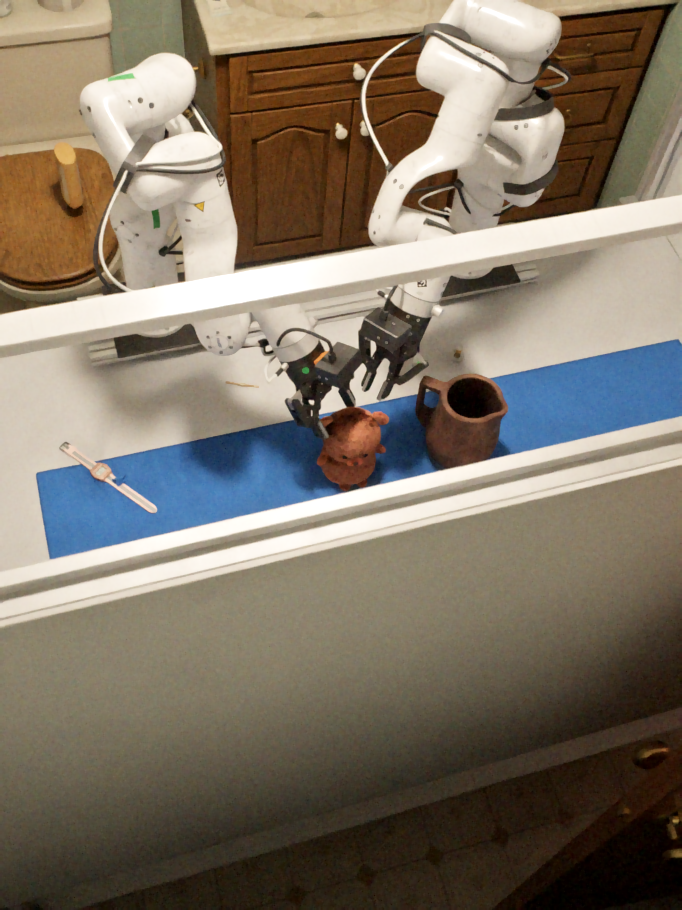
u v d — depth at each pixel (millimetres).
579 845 1600
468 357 2080
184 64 1527
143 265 1851
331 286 940
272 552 813
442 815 2313
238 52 2363
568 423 2013
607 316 2165
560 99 2772
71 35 2501
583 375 2078
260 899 2193
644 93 2824
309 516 832
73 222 2555
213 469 1898
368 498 845
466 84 1612
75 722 967
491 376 2060
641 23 2627
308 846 2257
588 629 1205
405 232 1699
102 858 1423
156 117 1518
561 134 1828
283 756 1269
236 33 2368
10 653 804
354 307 2086
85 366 1996
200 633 881
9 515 1818
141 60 2874
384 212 1685
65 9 2492
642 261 2255
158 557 812
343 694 1136
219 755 1187
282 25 2396
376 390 2020
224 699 1036
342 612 936
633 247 2275
